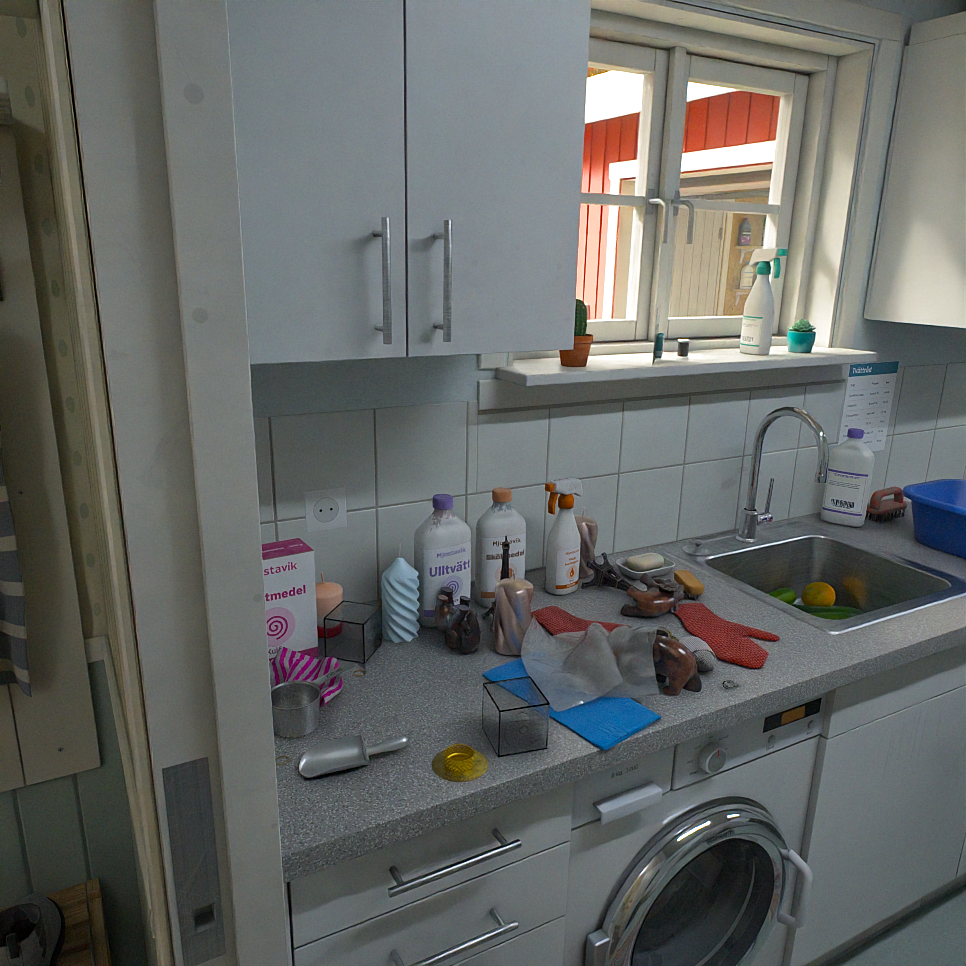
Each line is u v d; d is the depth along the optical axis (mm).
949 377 2383
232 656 673
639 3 1586
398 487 1590
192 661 669
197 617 662
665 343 1947
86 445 1207
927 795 1759
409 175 1100
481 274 1192
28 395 1220
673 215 1918
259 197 1014
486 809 1077
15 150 1133
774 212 2075
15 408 1216
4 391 1204
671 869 1331
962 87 1832
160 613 646
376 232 1084
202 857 722
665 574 1788
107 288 567
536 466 1740
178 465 622
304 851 952
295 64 994
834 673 1391
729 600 1664
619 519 1896
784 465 2129
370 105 1051
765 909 1525
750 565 1970
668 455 1919
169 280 585
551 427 1731
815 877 1619
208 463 621
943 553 1956
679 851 1338
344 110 1036
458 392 1604
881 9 1867
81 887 1467
